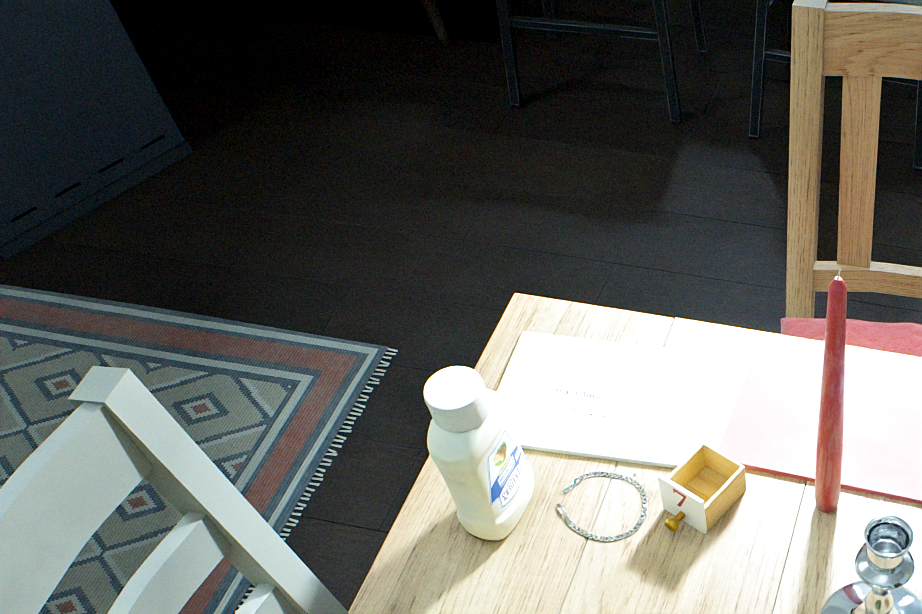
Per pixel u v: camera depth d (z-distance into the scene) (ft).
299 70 7.954
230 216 6.969
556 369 2.947
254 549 2.848
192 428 5.903
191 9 8.433
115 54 6.588
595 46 8.226
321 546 5.503
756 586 2.585
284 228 6.912
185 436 2.559
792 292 4.205
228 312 6.457
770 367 2.976
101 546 5.436
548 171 7.317
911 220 7.133
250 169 7.257
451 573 2.577
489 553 2.614
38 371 6.115
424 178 7.240
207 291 6.557
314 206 7.045
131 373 2.373
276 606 3.008
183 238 6.835
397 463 5.828
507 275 6.708
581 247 6.878
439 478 2.740
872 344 3.830
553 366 2.953
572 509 2.697
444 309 6.519
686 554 2.631
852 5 3.351
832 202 7.214
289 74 7.922
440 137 7.509
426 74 7.955
